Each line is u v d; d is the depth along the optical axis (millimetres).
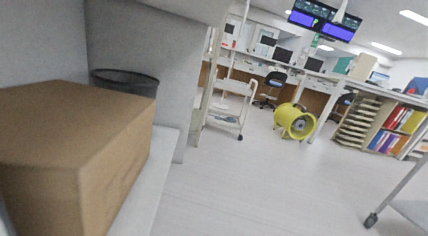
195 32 743
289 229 797
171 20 714
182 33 739
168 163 639
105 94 486
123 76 786
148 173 564
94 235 305
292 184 1147
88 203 262
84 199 248
